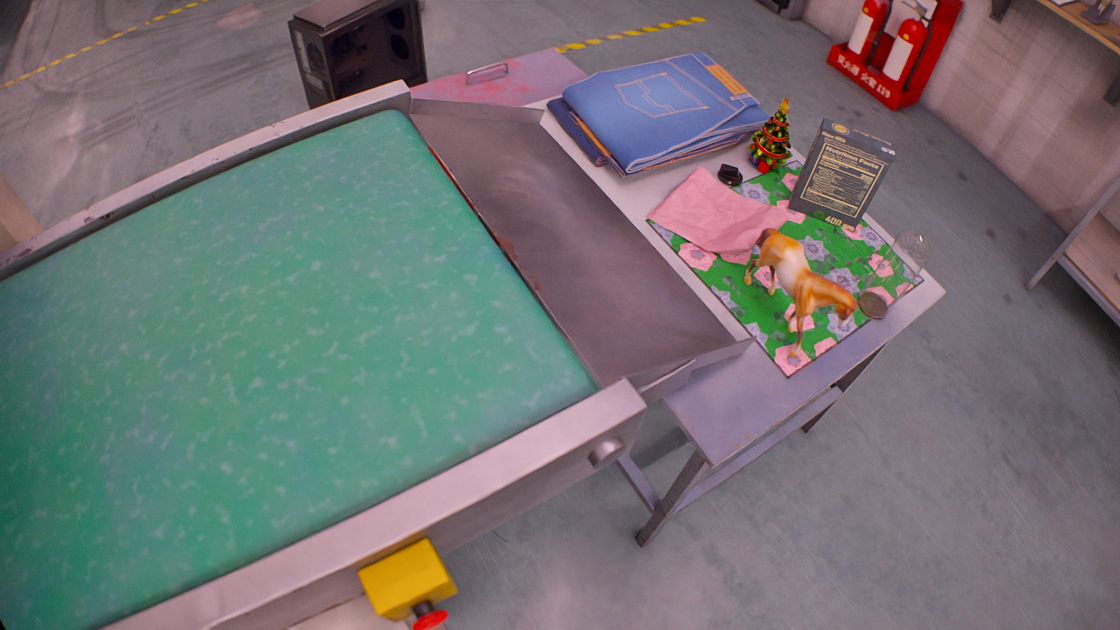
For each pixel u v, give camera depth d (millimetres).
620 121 1071
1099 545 1218
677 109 1102
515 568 1211
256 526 520
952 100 2299
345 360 640
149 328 645
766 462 1384
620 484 1339
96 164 1934
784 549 1254
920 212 1978
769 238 840
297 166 828
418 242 748
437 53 2389
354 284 703
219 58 2387
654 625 1149
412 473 569
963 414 1478
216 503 528
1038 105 1917
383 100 907
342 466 567
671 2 2821
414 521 523
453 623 1130
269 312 671
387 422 600
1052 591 1151
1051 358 1611
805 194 1003
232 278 698
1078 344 1654
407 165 835
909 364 1574
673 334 794
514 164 960
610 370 689
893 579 1203
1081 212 1914
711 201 1036
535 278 758
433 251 740
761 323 886
